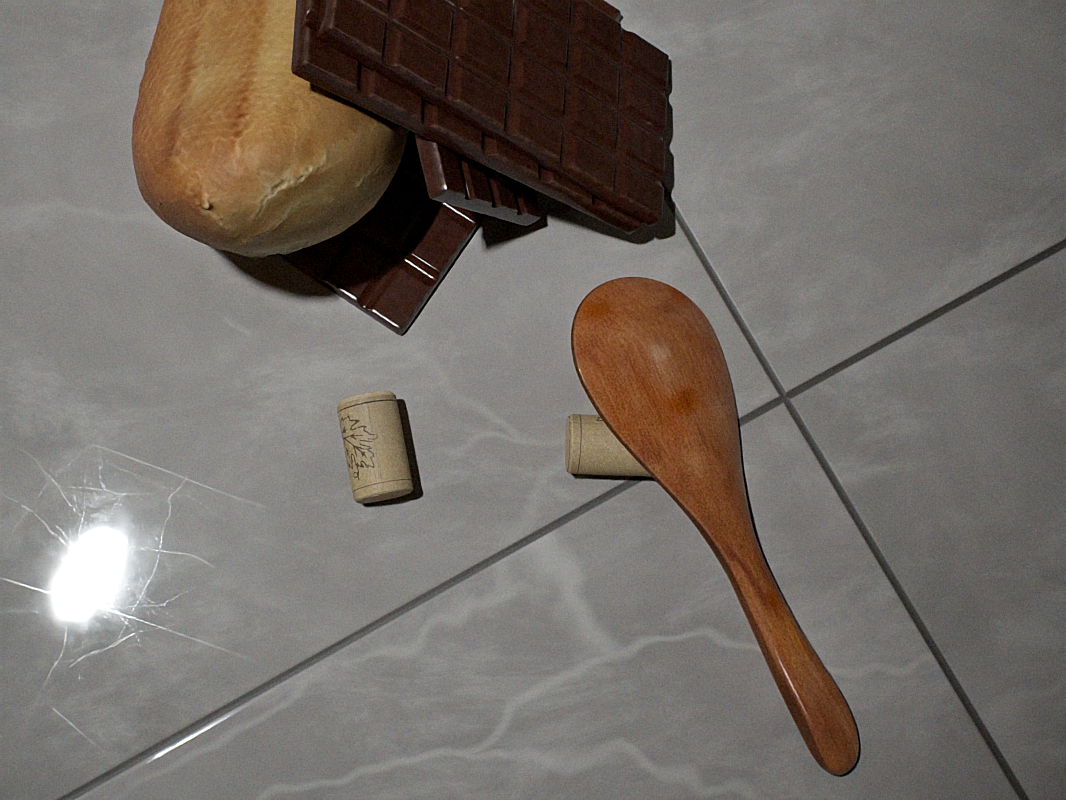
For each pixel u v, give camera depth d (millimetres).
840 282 657
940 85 674
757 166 663
